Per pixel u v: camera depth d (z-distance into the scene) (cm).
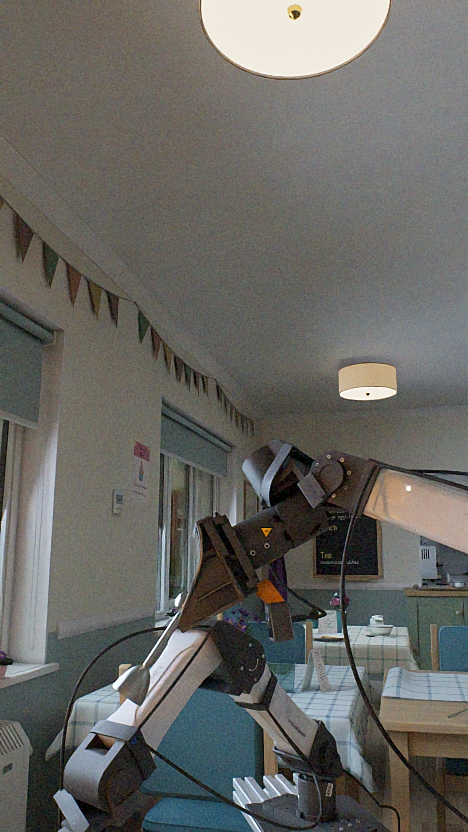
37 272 237.9
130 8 157.7
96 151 216.1
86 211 254.8
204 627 84.3
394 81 182.3
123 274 307.7
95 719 206.0
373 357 443.6
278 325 382.5
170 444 395.3
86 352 274.2
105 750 74.8
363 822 100.2
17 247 225.4
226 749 175.0
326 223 263.3
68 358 258.4
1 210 216.6
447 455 585.8
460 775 235.1
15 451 245.6
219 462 504.8
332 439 614.7
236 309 357.7
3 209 217.8
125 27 163.7
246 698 92.9
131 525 312.3
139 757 74.1
